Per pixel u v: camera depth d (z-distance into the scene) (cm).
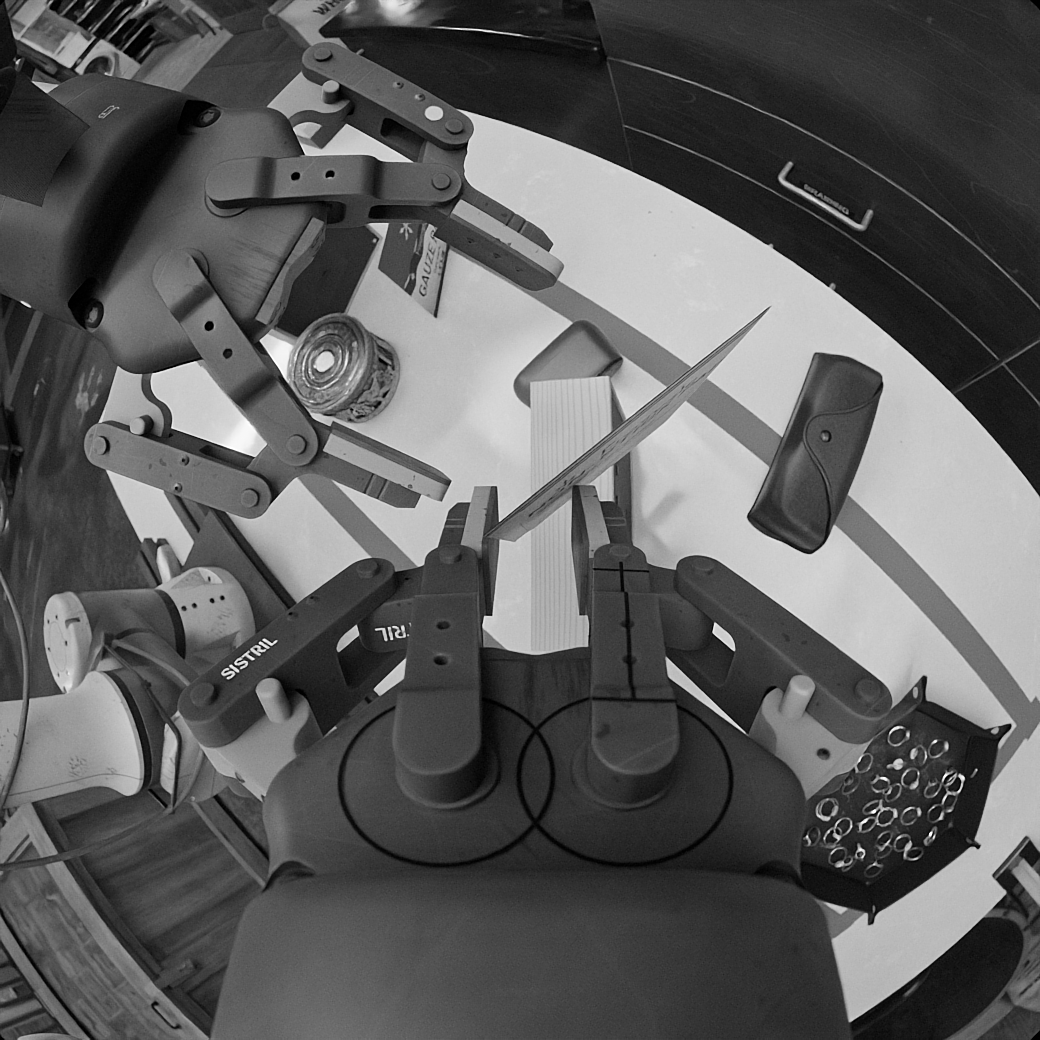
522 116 64.2
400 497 14.4
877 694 7.1
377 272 50.1
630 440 16.1
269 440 12.2
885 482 35.2
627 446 17.7
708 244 40.1
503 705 8.0
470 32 44.2
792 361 37.9
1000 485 31.1
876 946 30.3
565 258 44.1
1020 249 23.6
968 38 10.2
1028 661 28.9
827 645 8.5
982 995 34.2
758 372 38.8
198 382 58.2
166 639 37.8
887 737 33.4
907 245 37.5
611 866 5.4
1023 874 22.6
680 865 5.3
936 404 33.5
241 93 191.0
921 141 23.9
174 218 9.5
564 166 44.5
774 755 6.8
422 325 48.0
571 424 28.0
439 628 9.1
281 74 180.8
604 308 42.8
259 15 180.4
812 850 34.4
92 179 6.5
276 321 12.8
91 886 84.5
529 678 8.6
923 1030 40.0
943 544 33.1
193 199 9.6
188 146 8.9
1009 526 30.7
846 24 18.0
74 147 5.8
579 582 13.4
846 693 7.4
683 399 16.9
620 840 5.7
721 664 11.0
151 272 9.8
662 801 6.2
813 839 34.6
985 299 33.2
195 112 8.6
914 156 26.1
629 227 42.4
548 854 5.6
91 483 197.3
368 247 49.1
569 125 60.5
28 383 250.6
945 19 10.3
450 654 8.3
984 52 10.1
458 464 46.2
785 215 49.8
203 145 9.1
